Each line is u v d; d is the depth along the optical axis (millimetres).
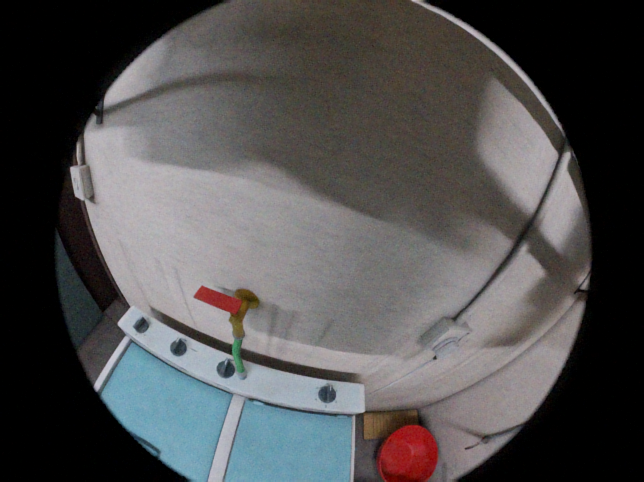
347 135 170
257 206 223
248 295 307
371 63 122
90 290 657
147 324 334
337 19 92
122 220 252
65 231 401
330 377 530
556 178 123
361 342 378
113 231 273
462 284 267
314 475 213
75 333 434
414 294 285
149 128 158
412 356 419
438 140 159
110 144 159
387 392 644
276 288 301
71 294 450
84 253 592
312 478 205
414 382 565
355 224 226
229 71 129
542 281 250
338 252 251
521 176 154
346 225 228
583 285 244
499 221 197
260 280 294
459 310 306
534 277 245
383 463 644
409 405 904
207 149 183
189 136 172
